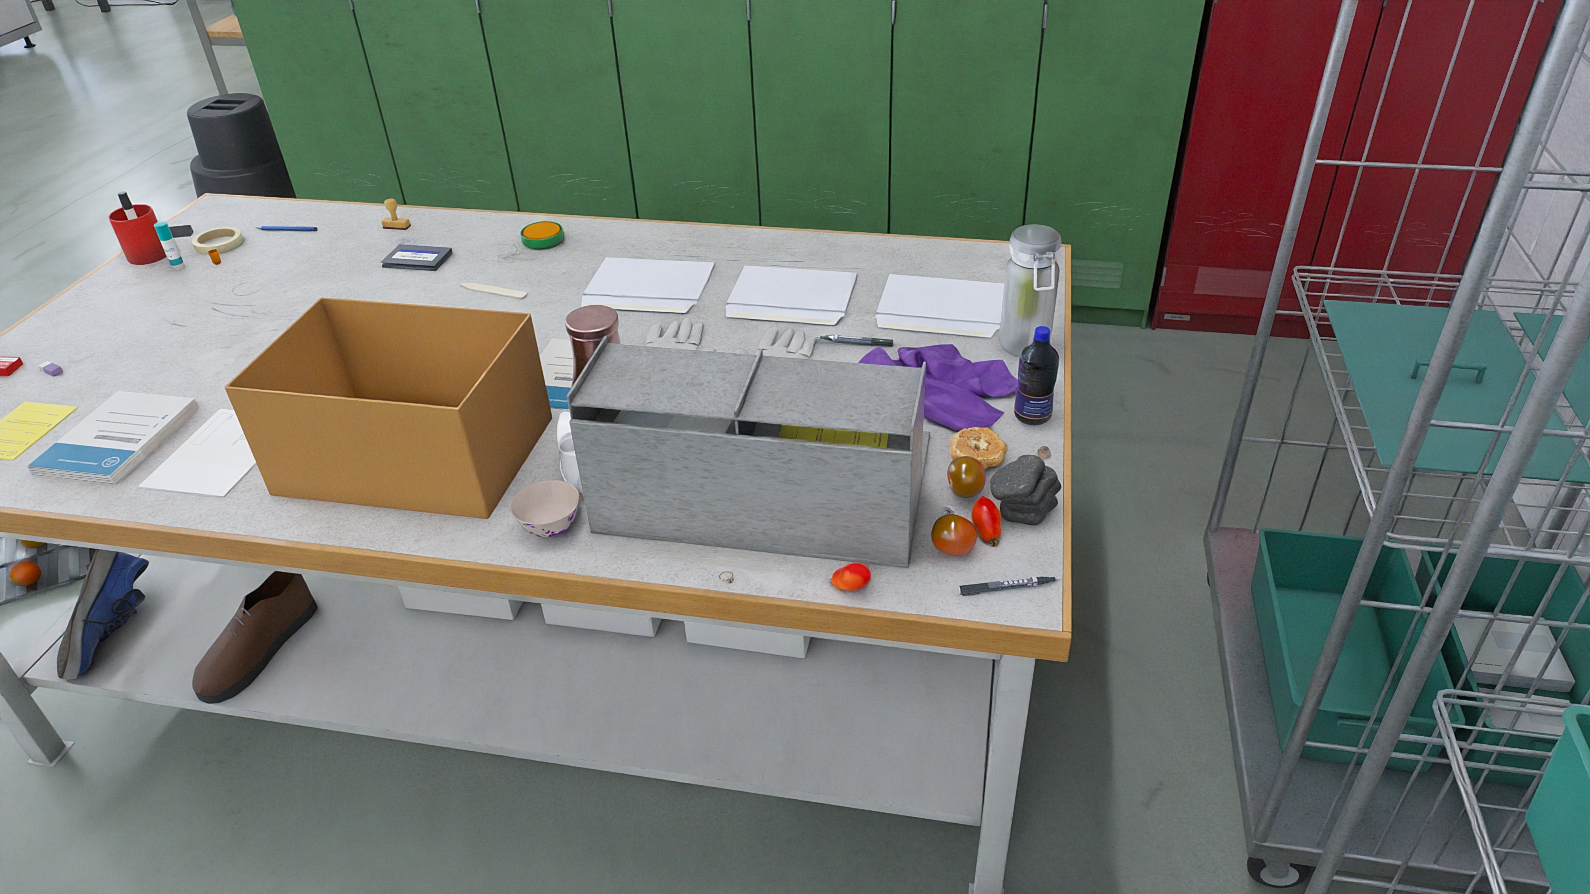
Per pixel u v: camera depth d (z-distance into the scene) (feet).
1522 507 8.685
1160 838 6.558
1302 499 8.974
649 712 6.559
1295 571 7.298
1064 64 9.650
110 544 5.439
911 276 7.062
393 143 11.409
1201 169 9.976
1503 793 6.113
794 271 7.161
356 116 11.300
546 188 11.385
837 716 6.494
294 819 6.838
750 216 11.131
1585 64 8.350
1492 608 7.164
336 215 8.091
